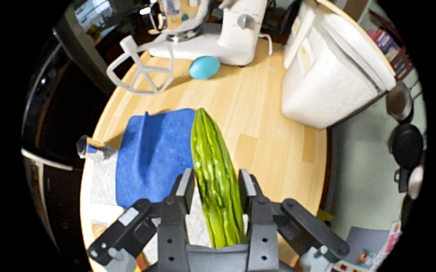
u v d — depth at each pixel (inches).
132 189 7.99
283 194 8.72
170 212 2.27
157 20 7.37
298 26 7.70
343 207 28.99
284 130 10.36
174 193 3.12
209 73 10.24
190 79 11.58
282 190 8.82
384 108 17.40
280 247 7.19
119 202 7.34
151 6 5.55
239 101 10.99
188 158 9.11
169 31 9.33
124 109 10.36
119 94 10.93
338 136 45.85
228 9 7.47
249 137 10.03
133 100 10.70
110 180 8.03
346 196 30.03
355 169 30.16
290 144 10.00
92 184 7.55
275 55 13.59
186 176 3.70
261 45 14.13
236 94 11.21
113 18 46.12
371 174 20.91
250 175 4.12
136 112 10.30
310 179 9.11
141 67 7.38
